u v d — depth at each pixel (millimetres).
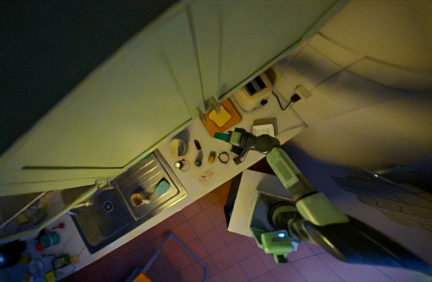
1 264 1677
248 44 536
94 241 1623
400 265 578
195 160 1377
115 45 264
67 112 356
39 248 1661
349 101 854
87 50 277
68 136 443
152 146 891
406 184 959
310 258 1857
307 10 563
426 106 765
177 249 2245
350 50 745
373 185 1023
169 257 2265
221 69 586
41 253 1717
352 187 1126
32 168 468
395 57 710
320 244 637
